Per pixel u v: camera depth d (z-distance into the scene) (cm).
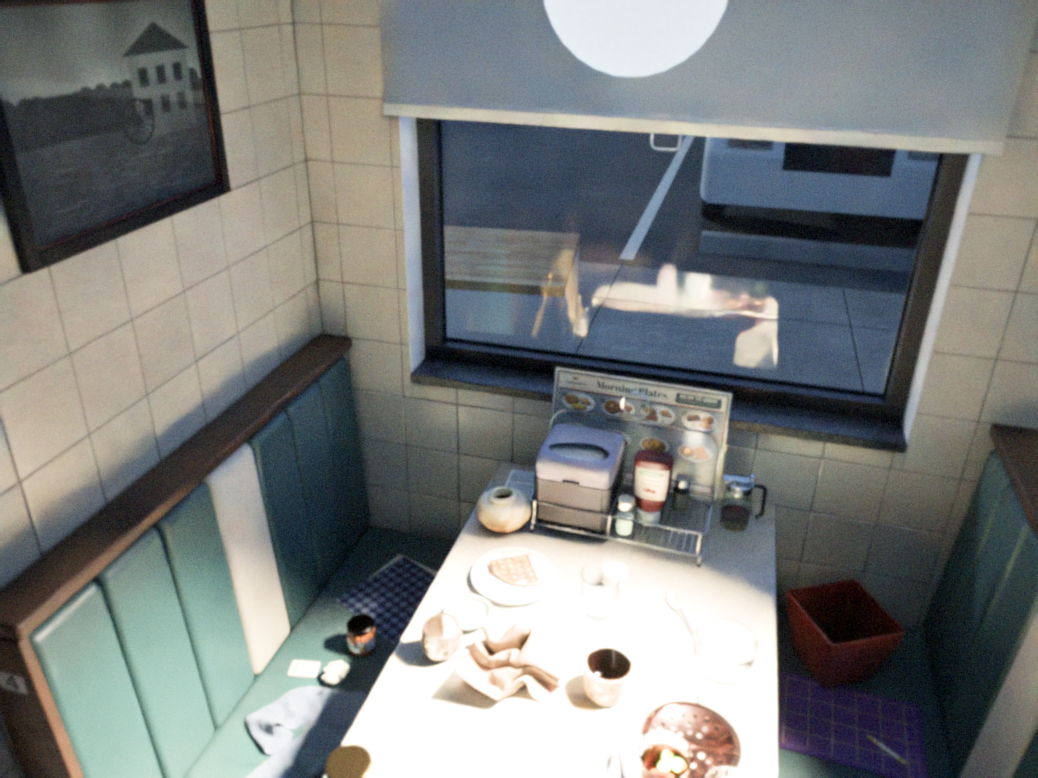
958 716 173.3
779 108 169.4
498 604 172.7
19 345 129.3
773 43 164.7
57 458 140.0
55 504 140.9
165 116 153.2
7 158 120.5
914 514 201.7
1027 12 151.6
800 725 181.8
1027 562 154.8
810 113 168.3
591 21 105.8
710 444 196.9
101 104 138.0
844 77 163.9
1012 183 165.9
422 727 144.7
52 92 128.1
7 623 123.8
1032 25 152.2
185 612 163.9
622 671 154.2
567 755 139.7
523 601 170.8
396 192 202.3
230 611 177.6
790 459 204.3
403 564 227.8
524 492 205.6
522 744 141.5
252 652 188.0
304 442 202.1
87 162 136.7
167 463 163.3
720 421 194.9
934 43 157.5
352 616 209.9
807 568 216.1
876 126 166.1
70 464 143.0
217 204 173.0
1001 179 166.1
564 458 185.7
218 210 173.6
